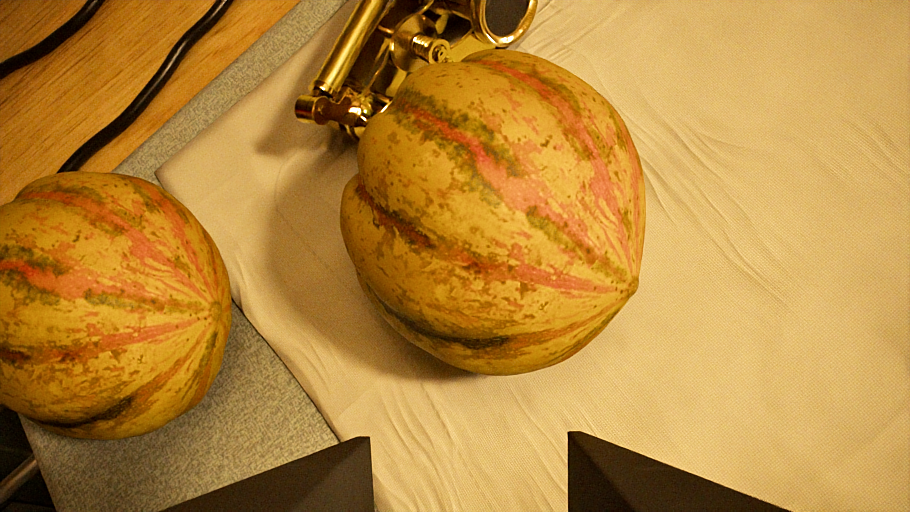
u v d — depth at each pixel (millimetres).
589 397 307
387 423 330
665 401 297
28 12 530
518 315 257
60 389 304
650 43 344
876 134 301
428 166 251
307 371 350
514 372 277
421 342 279
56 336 298
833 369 282
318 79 339
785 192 306
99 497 367
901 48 308
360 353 344
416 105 262
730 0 338
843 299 288
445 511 311
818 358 284
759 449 282
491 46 361
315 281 363
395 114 266
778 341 290
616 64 346
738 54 329
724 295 302
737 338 295
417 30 351
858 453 271
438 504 313
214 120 414
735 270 303
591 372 309
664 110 333
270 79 408
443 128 254
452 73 263
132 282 305
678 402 295
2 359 305
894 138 299
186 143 416
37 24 523
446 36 381
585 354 312
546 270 253
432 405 326
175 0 487
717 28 336
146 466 364
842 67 313
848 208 296
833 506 269
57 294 297
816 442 276
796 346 288
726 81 327
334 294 357
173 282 313
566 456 303
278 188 386
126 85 478
